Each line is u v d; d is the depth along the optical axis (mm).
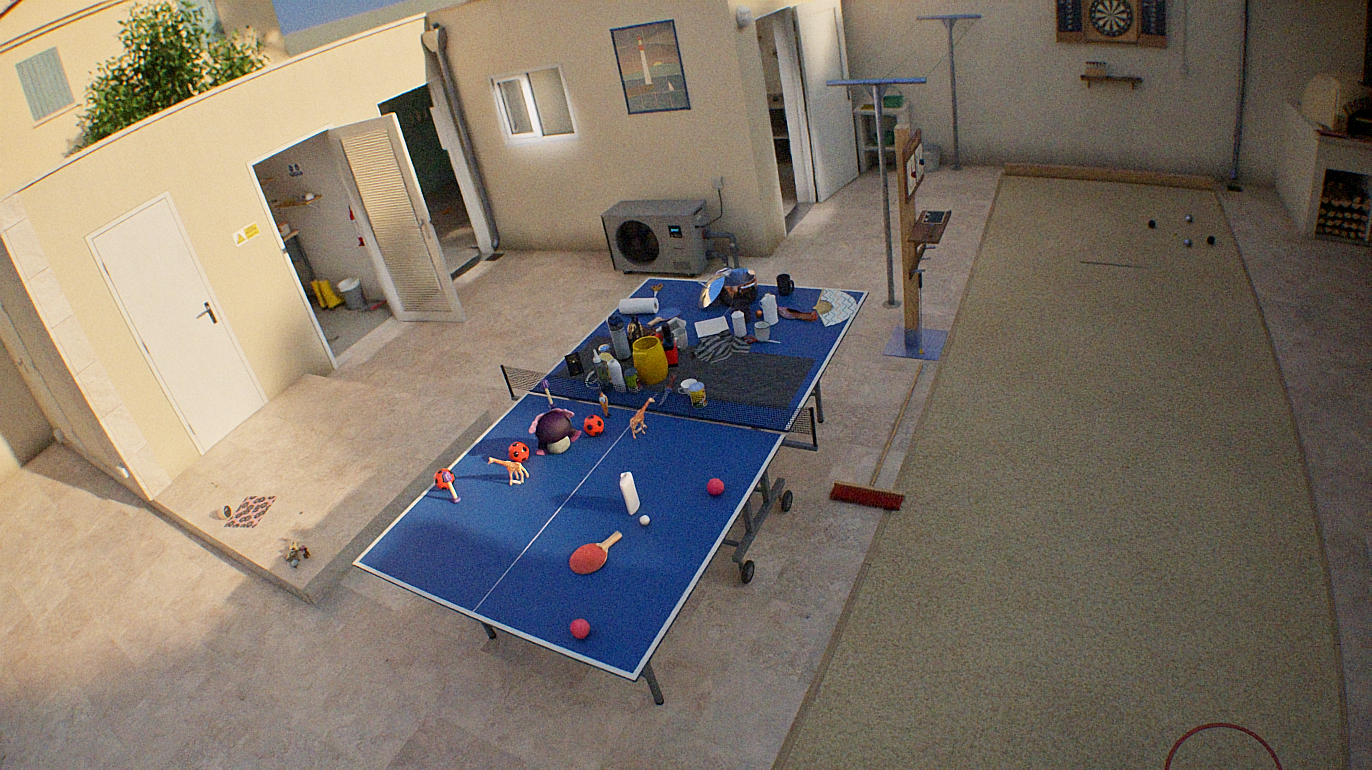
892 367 4859
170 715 3357
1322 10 4907
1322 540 2837
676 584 2651
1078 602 3020
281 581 4039
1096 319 4849
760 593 3500
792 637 3244
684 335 3987
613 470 3282
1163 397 4012
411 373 6164
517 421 3770
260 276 5744
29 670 3748
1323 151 4750
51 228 4069
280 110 5628
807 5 6602
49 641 3981
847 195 7665
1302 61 5313
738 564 3521
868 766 2636
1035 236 6100
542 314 6600
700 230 6455
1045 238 6036
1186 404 3910
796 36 6717
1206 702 2424
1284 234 5358
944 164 8012
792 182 8315
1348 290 4461
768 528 3858
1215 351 4253
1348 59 4998
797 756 2741
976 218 6621
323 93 5977
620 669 2374
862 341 5199
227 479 5034
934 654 2997
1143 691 2565
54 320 4166
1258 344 4203
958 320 5185
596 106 6585
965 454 4009
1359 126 4630
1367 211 4824
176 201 4946
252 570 4325
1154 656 2679
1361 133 4637
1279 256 5070
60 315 4204
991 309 5227
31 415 6531
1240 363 4091
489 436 3704
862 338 5232
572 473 3320
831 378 4892
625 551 2843
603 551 2841
